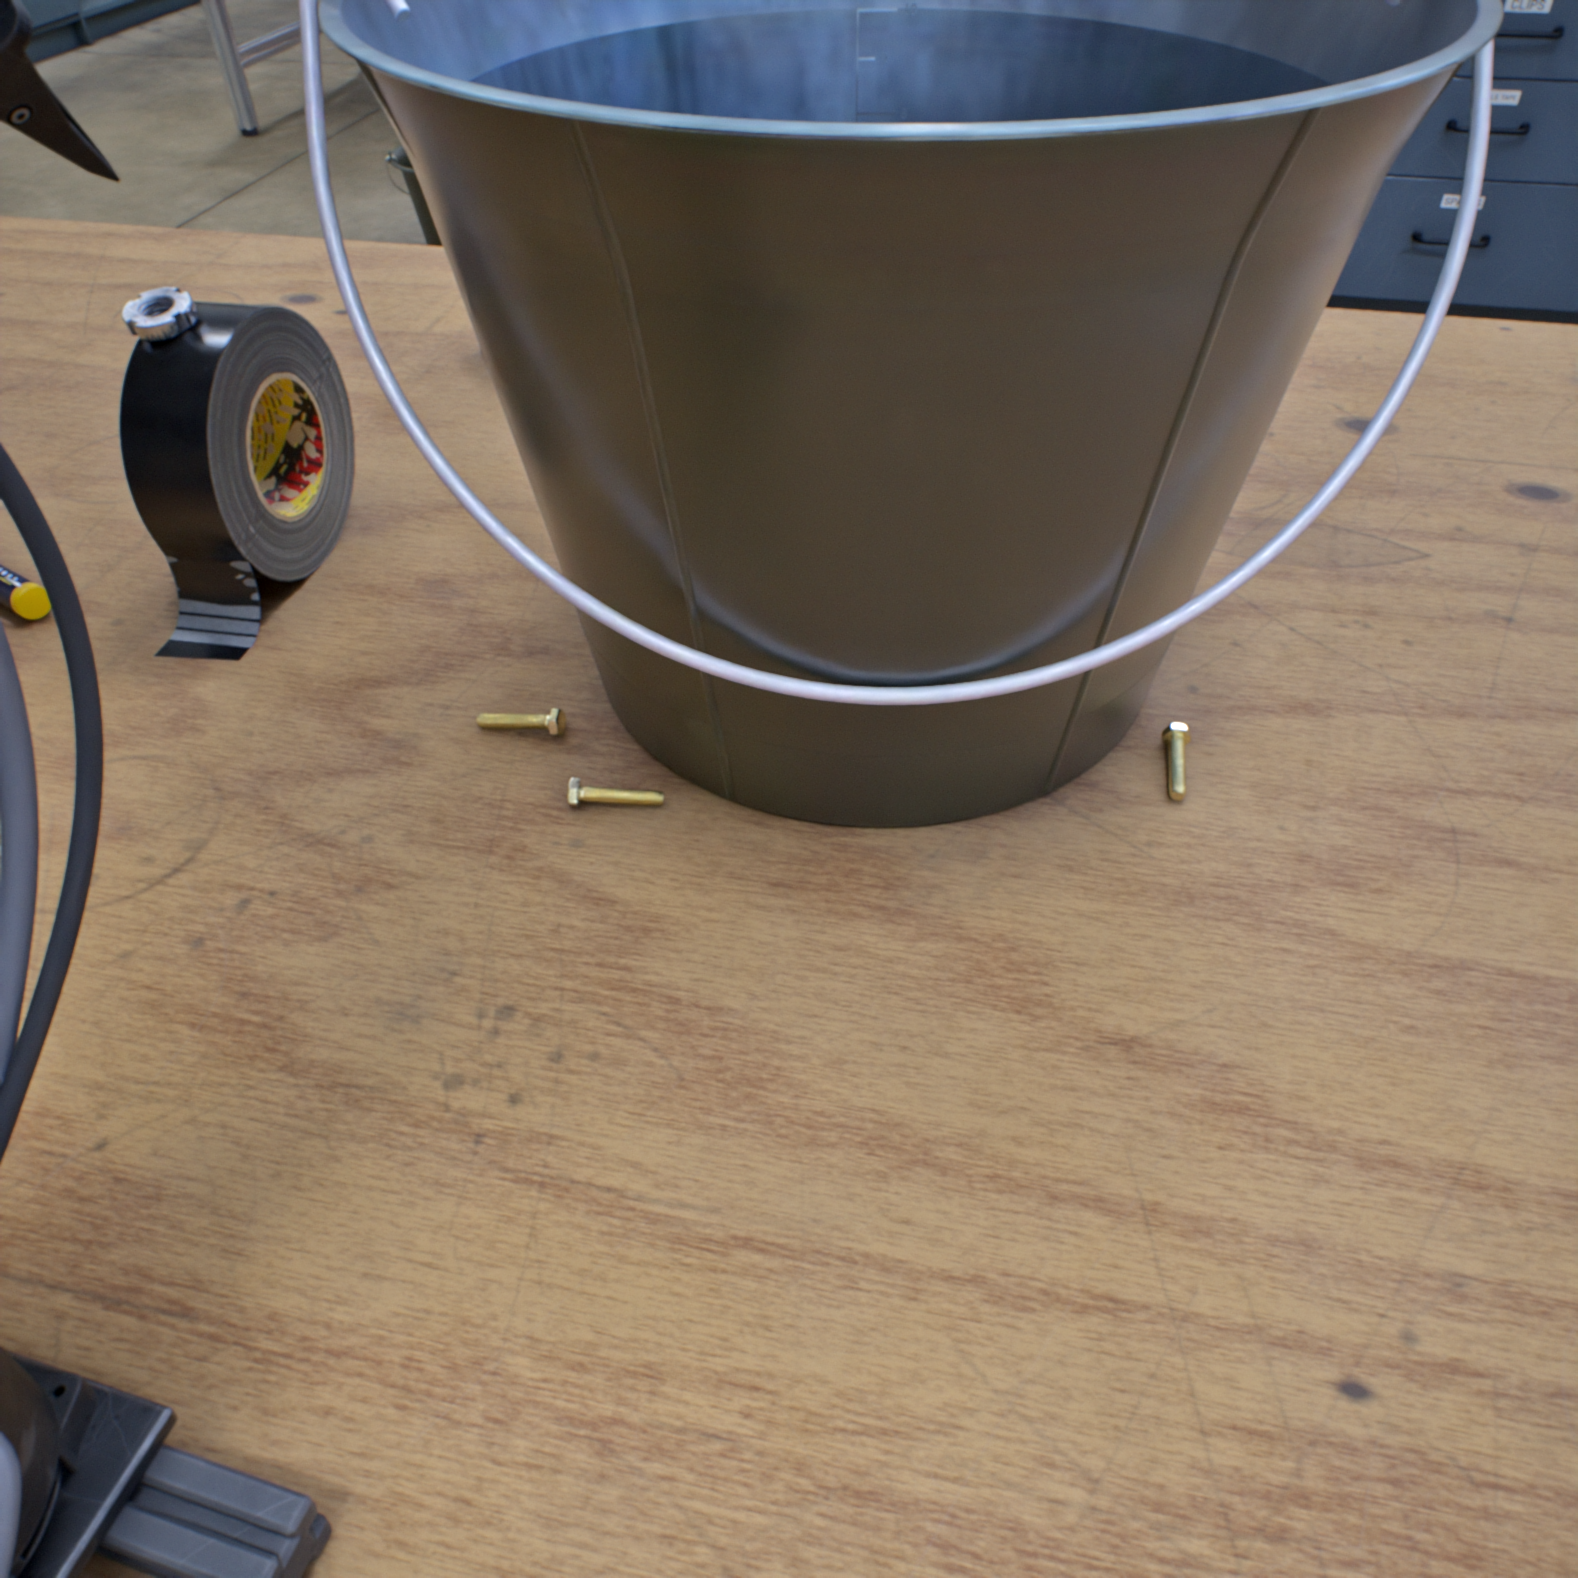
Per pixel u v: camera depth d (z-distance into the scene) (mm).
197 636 529
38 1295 317
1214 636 522
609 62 465
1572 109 2325
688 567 363
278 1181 340
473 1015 381
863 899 415
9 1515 226
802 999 384
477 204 310
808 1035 374
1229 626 527
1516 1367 300
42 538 187
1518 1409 293
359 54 294
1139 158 256
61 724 487
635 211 277
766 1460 287
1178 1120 351
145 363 484
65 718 490
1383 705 487
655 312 298
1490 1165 340
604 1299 315
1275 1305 312
